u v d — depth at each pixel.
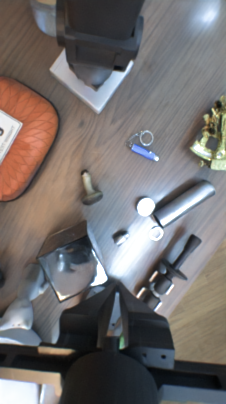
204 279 1.261
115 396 0.088
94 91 0.289
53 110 0.265
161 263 0.368
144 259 0.361
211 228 0.372
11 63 0.284
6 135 0.241
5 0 0.272
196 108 0.334
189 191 0.331
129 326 0.130
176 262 0.337
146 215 0.337
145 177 0.339
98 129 0.315
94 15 0.129
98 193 0.299
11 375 0.123
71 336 0.135
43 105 0.256
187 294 1.258
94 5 0.120
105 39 0.153
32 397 0.284
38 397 0.309
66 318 0.135
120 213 0.341
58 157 0.313
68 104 0.303
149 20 0.303
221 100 0.291
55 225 0.328
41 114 0.252
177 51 0.316
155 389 0.105
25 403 0.272
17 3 0.275
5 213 0.313
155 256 0.364
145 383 0.100
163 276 0.338
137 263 0.360
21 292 0.272
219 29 0.321
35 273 0.309
